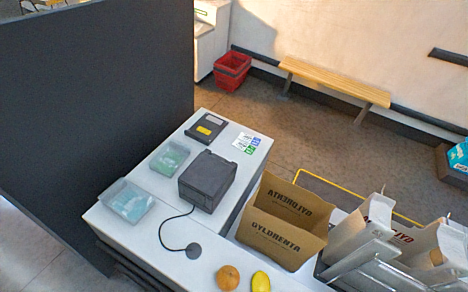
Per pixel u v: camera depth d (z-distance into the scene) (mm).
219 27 2662
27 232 1507
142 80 928
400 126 2644
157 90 1040
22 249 1440
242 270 753
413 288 750
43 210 776
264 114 2638
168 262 741
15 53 531
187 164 1011
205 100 2675
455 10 1885
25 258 1411
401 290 788
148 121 1079
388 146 2537
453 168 2250
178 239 793
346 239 957
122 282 1386
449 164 2302
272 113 2669
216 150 1086
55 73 623
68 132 733
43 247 1460
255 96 2854
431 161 2460
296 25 2502
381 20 2136
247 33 2818
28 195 706
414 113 2469
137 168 965
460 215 2034
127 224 805
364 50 2347
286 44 2680
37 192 728
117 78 813
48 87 623
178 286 750
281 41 2685
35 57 568
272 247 973
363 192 2068
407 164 2383
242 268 757
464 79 2126
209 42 2609
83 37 648
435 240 873
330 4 2242
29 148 648
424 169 2365
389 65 2326
